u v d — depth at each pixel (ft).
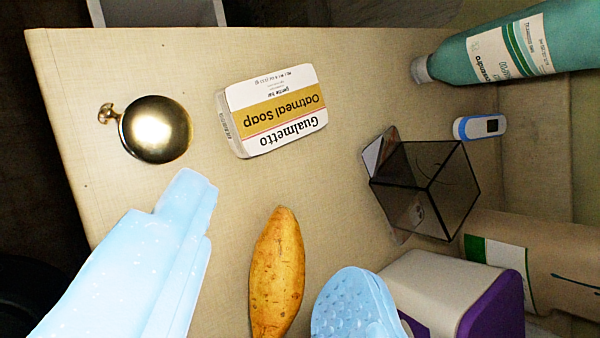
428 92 1.335
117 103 0.681
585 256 1.094
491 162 1.702
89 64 0.648
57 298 2.875
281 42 0.910
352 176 1.097
